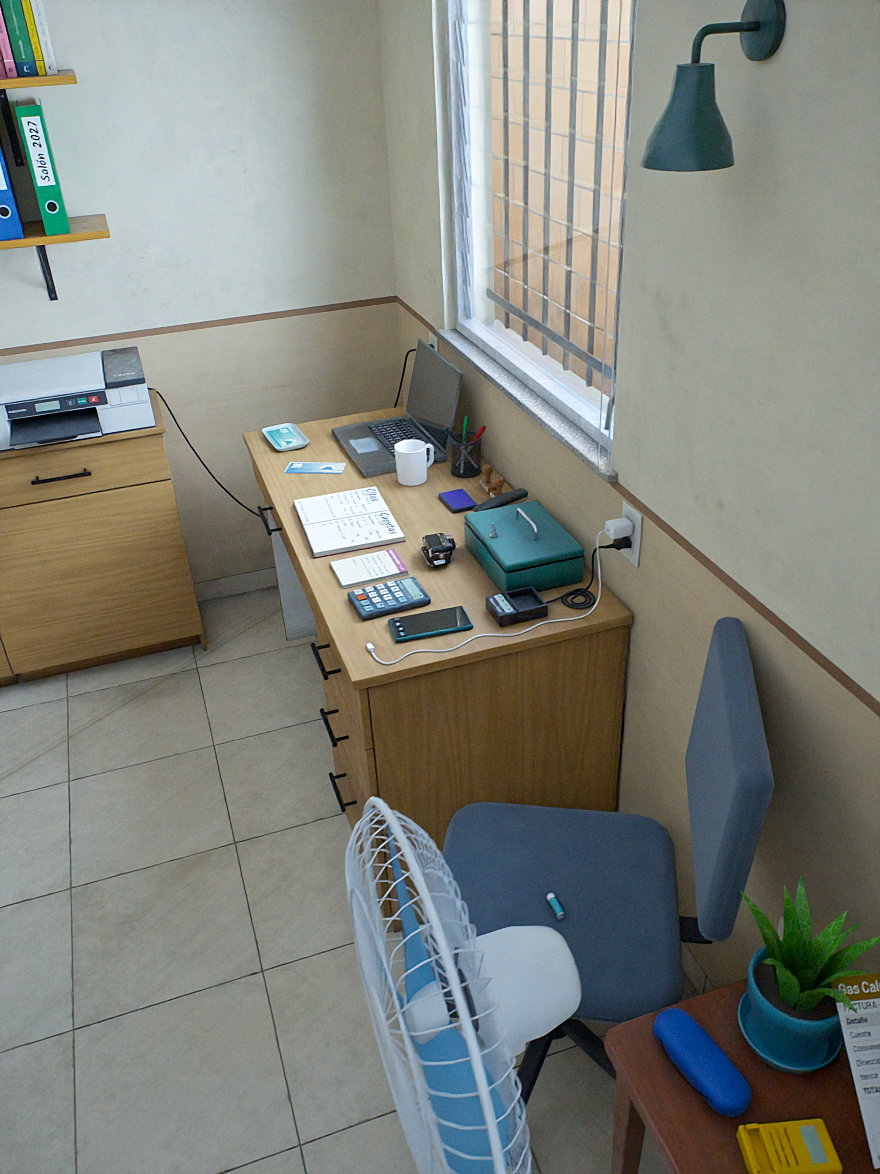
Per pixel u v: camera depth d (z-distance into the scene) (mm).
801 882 1303
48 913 2277
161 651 3169
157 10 2525
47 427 2625
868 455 1212
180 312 2919
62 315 2815
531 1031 897
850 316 1192
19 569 2801
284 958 2142
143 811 2551
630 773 2126
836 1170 1175
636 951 1568
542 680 1949
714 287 1450
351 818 2341
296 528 2295
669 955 1567
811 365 1279
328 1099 1865
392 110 2753
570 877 1696
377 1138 1797
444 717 1911
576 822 1816
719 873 1335
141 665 3114
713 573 1622
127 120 2626
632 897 1659
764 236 1316
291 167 2820
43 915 2273
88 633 2974
